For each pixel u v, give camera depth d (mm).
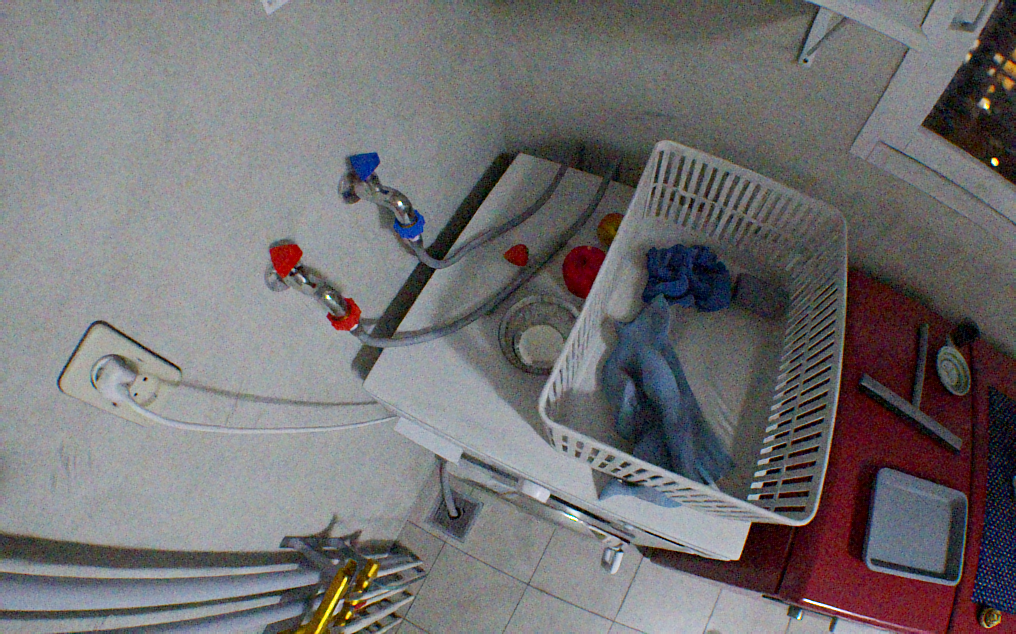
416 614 1137
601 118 740
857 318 589
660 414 547
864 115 468
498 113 817
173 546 399
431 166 682
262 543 588
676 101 634
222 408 440
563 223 726
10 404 190
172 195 295
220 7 250
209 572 473
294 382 561
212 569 479
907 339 564
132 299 289
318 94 403
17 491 198
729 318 622
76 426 256
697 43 527
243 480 509
